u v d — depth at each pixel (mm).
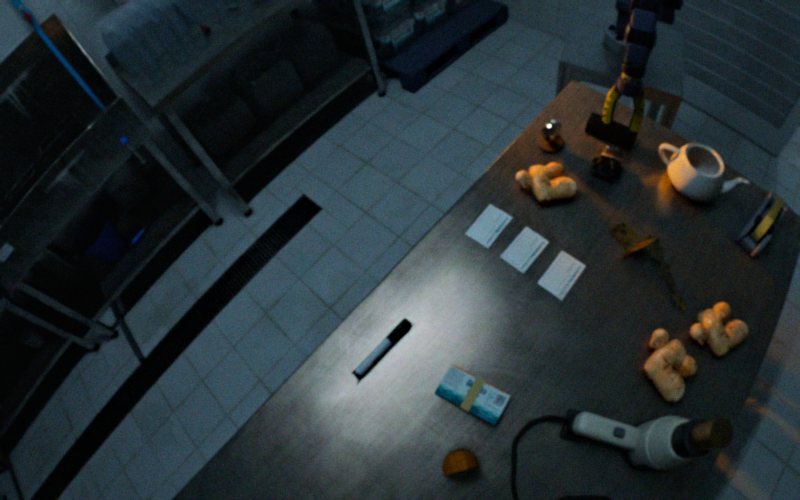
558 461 585
